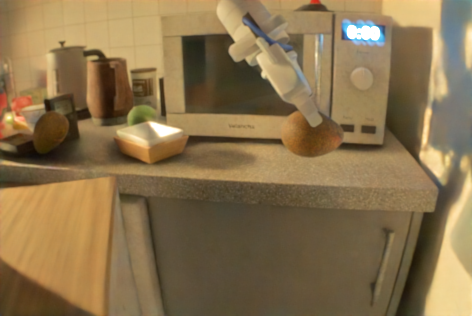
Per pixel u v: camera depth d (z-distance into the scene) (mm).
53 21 1147
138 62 1145
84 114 968
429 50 588
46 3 1127
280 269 639
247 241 630
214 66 685
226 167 600
